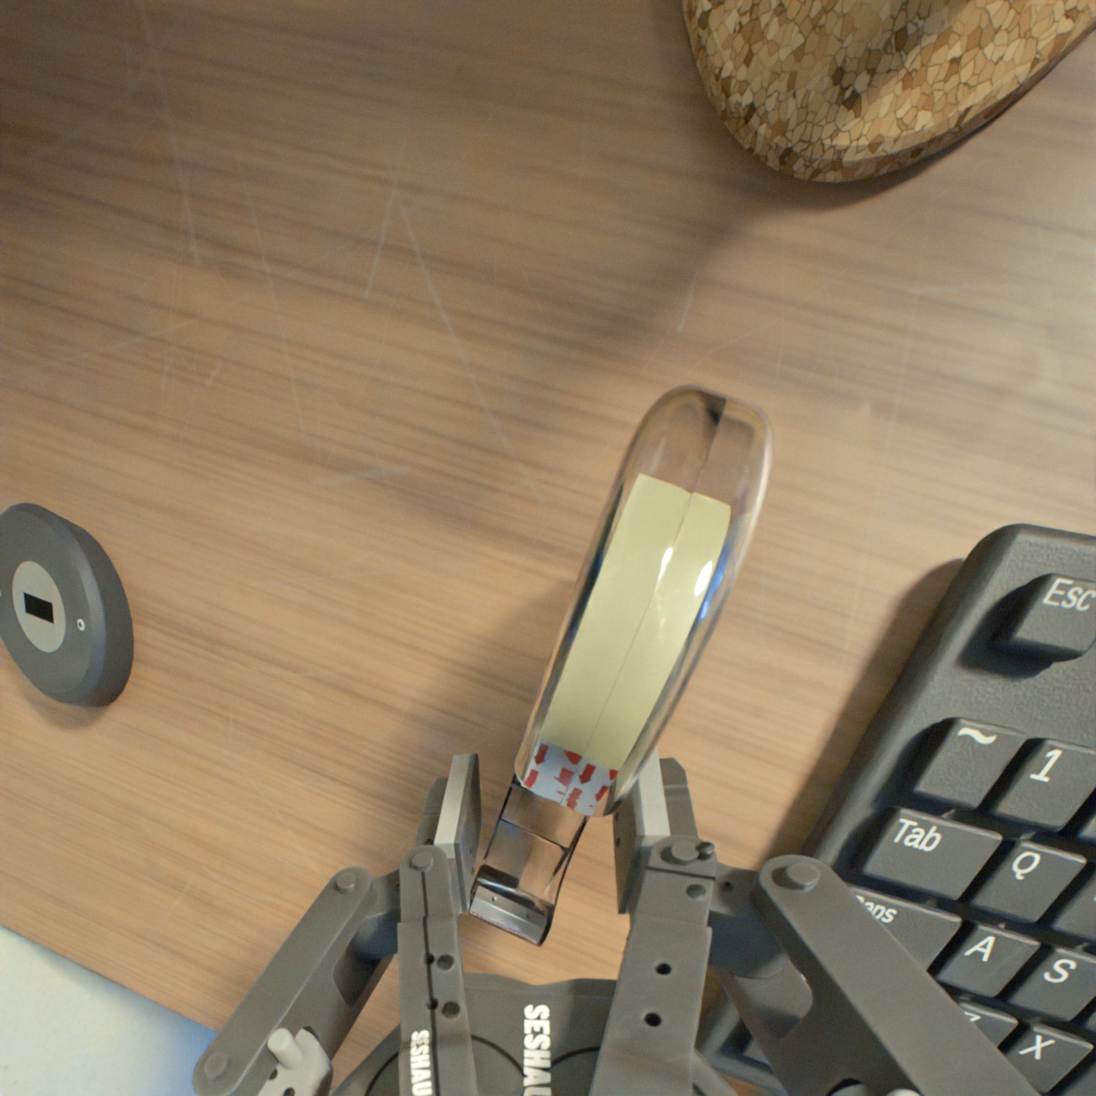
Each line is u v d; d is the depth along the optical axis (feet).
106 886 0.730
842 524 0.367
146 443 0.482
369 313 0.398
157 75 0.379
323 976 0.322
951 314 0.317
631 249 0.345
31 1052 1.119
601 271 0.353
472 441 0.410
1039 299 0.305
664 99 0.316
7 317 0.474
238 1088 0.279
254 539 0.487
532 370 0.383
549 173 0.342
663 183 0.330
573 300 0.362
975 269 0.308
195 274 0.420
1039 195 0.291
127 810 0.663
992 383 0.323
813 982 0.240
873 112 0.286
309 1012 0.320
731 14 0.287
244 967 0.713
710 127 0.316
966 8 0.266
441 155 0.353
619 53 0.315
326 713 0.534
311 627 0.504
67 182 0.421
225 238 0.405
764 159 0.312
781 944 0.257
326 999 0.333
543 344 0.376
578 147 0.334
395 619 0.479
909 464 0.346
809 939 0.240
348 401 0.424
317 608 0.495
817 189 0.313
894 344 0.328
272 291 0.410
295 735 0.554
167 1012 1.609
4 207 0.440
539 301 0.368
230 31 0.359
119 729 0.618
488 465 0.413
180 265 0.420
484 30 0.326
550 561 0.426
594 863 0.515
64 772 0.669
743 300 0.339
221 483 0.476
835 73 0.285
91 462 0.503
